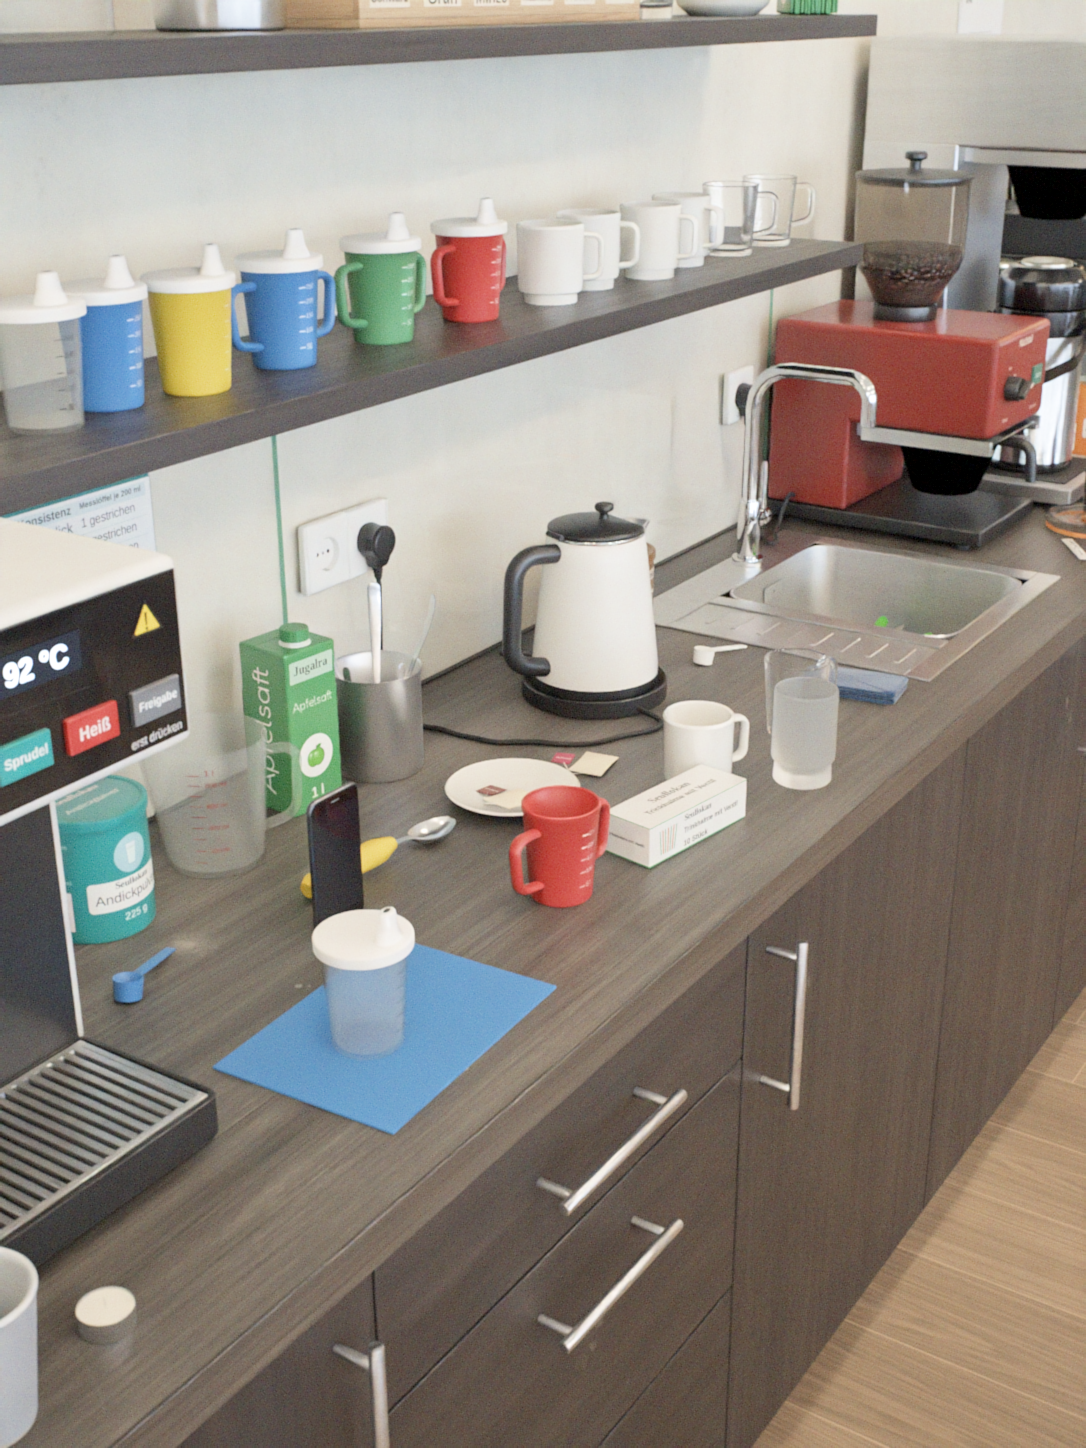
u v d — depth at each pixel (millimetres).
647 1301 1751
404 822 1864
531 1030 1490
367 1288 1307
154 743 1181
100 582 1116
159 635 1163
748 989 1800
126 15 1627
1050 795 2618
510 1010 1515
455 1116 1377
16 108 1547
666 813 1777
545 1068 1438
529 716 2135
